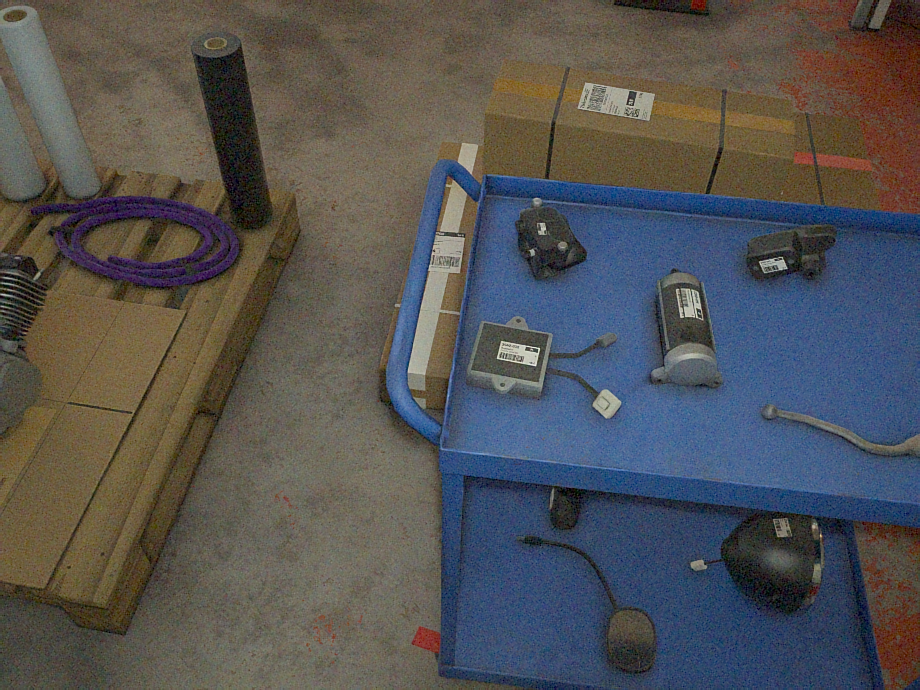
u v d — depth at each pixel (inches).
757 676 60.81
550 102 71.92
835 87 118.41
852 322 46.58
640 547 67.06
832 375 44.18
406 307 41.36
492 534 67.52
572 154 72.14
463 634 62.33
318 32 124.83
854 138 90.54
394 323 82.02
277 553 72.17
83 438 72.06
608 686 58.60
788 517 61.32
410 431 80.36
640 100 72.28
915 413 42.73
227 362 80.76
